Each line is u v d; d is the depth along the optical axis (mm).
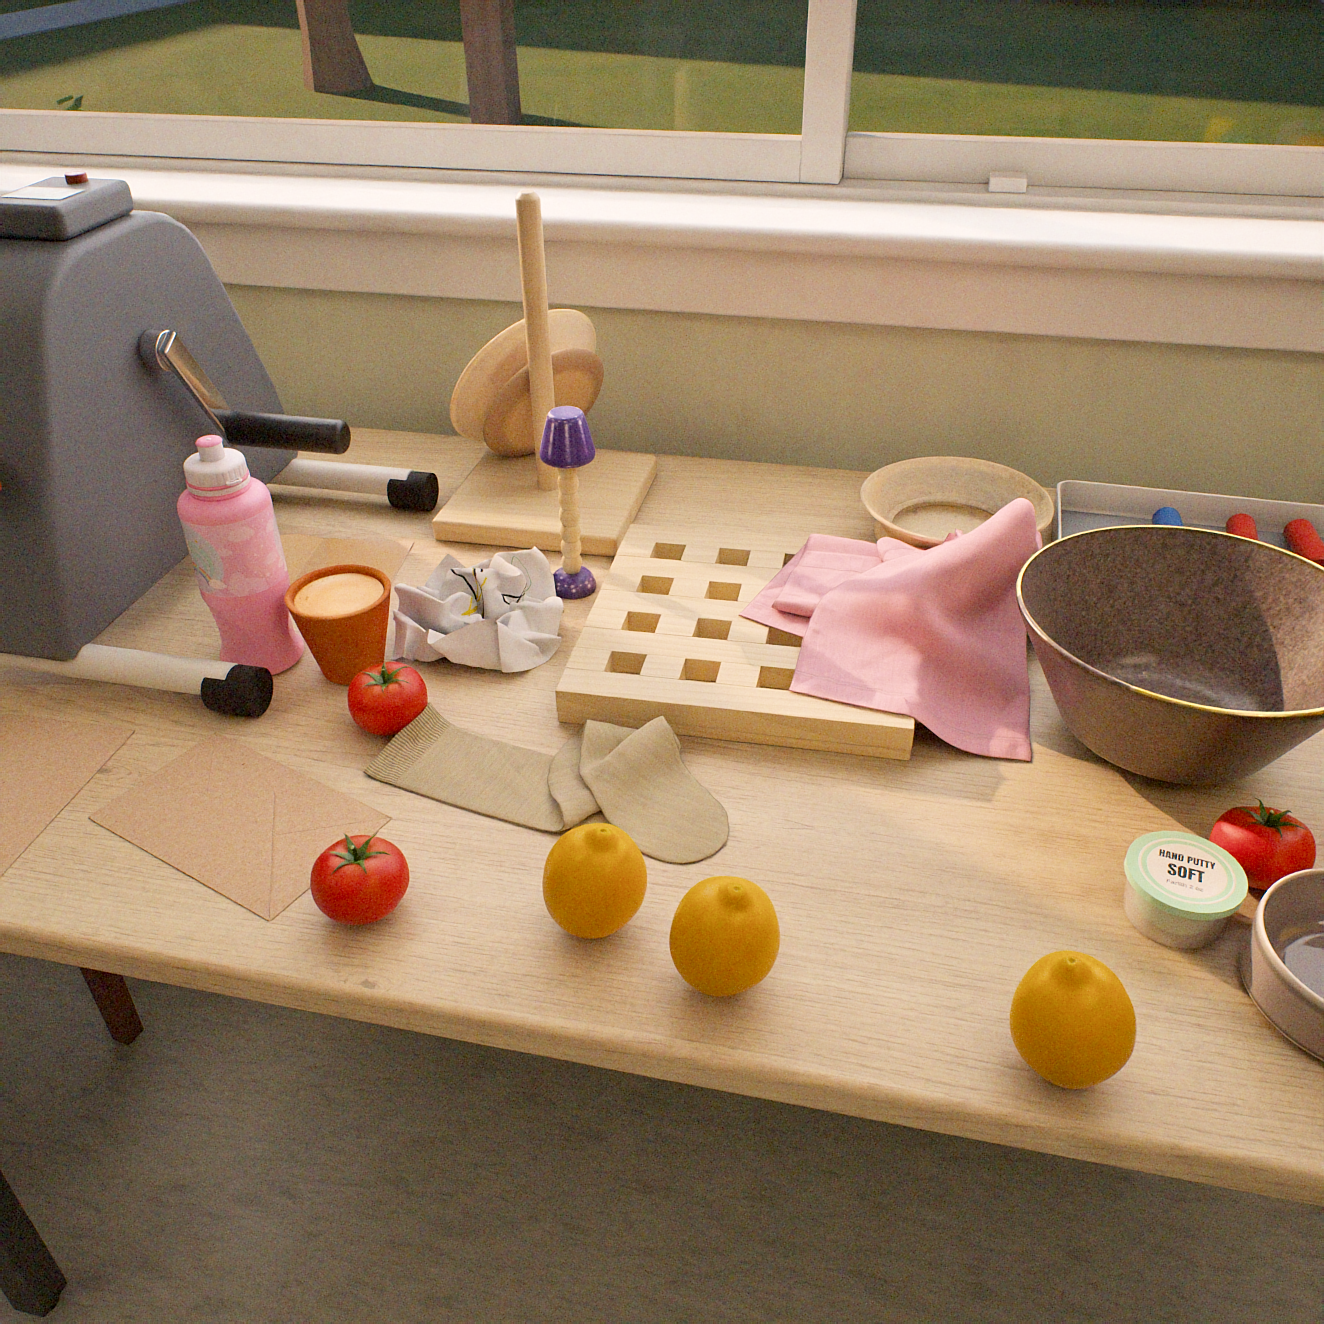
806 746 849
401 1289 1269
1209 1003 663
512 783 822
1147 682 887
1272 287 1076
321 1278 1280
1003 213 1163
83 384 867
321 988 682
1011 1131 611
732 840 775
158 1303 1260
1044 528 1118
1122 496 1118
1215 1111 607
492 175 1291
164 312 948
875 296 1162
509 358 1101
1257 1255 1287
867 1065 632
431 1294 1264
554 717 887
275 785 825
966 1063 632
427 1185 1367
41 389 831
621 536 1092
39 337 824
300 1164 1391
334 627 874
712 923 626
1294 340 1097
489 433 1136
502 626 920
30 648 891
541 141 1266
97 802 815
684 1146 1403
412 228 1211
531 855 766
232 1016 1568
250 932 715
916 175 1230
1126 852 761
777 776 828
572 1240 1311
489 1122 1433
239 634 908
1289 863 700
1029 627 779
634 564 1013
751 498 1177
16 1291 1211
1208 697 870
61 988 1610
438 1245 1308
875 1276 1274
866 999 668
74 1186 1372
